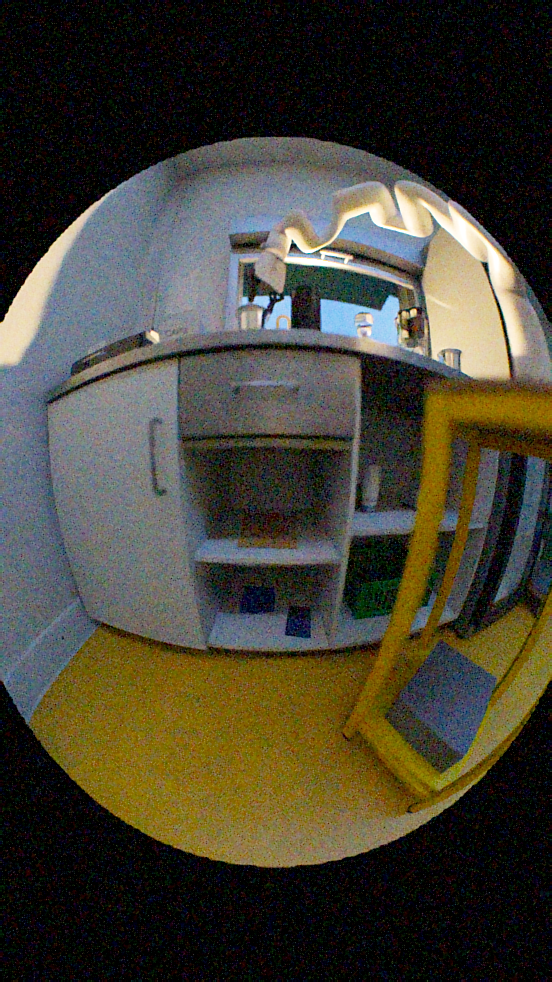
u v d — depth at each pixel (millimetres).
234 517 848
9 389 195
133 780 172
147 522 467
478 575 539
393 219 205
